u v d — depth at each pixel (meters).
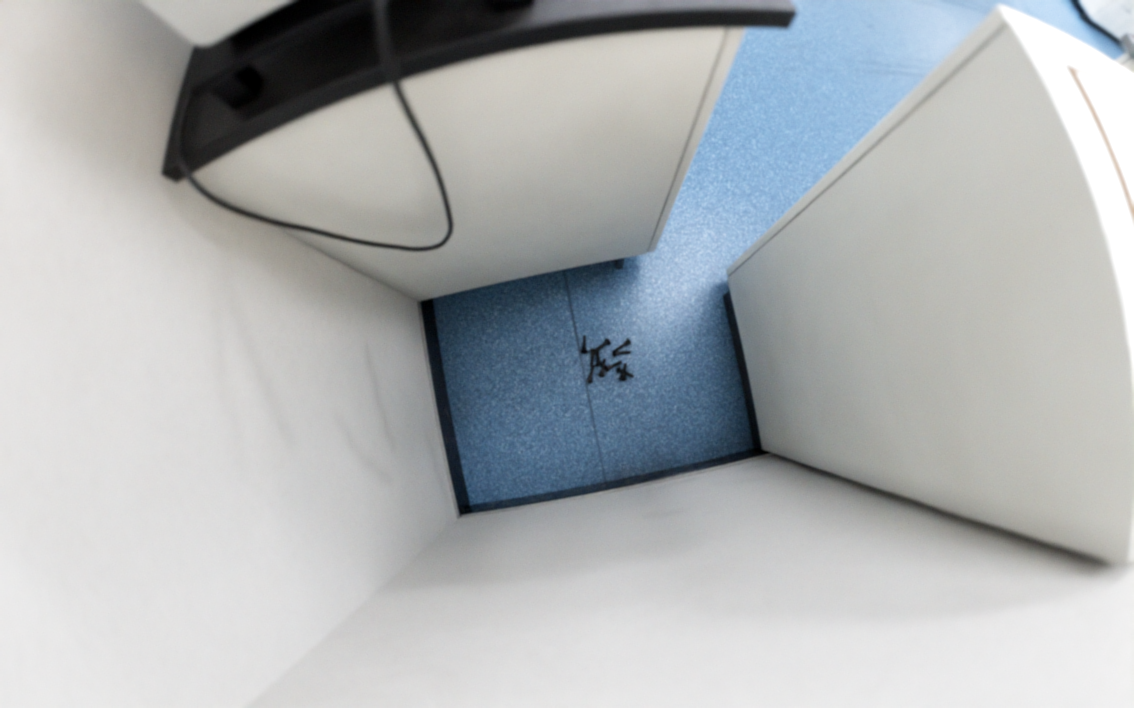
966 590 0.253
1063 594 0.180
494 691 0.292
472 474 1.034
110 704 0.114
